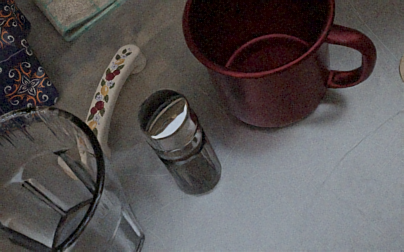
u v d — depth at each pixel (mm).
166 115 333
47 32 498
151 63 461
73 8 484
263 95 371
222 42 429
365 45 357
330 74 405
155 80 454
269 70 342
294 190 393
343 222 377
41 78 455
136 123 441
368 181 384
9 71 443
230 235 389
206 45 404
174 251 393
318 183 391
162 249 396
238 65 439
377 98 408
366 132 399
